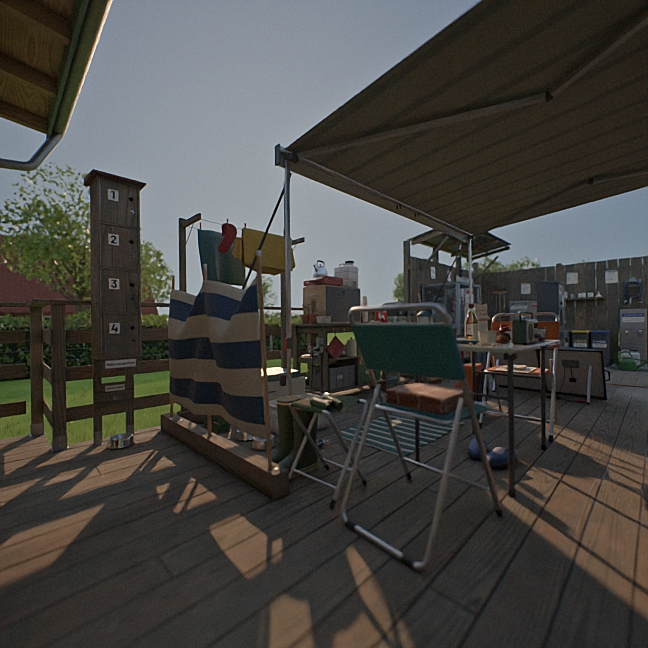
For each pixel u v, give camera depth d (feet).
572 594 3.262
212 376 6.755
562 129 6.672
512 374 5.076
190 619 3.030
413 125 6.075
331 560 3.764
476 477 5.727
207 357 6.760
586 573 3.531
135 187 7.562
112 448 7.176
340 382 11.127
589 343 19.911
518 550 3.909
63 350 7.262
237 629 2.926
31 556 3.883
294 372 9.625
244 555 3.859
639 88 5.651
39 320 8.230
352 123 6.071
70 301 7.302
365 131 6.329
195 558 3.821
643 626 2.911
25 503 5.047
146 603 3.208
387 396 4.868
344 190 8.193
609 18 4.335
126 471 6.114
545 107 5.959
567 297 21.388
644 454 6.629
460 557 3.788
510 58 4.859
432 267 19.690
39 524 4.507
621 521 4.434
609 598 3.210
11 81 7.508
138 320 7.589
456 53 4.706
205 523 4.488
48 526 4.460
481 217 11.528
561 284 15.879
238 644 2.789
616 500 4.952
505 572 3.569
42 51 6.647
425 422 8.855
